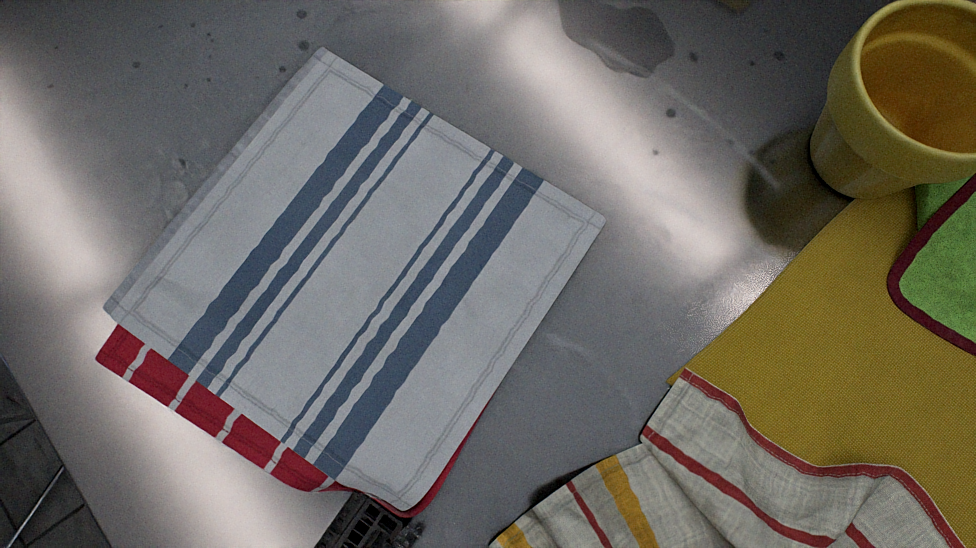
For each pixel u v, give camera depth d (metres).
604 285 0.422
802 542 0.361
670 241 0.429
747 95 0.455
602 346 0.412
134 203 0.438
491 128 0.450
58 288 0.424
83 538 1.232
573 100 0.455
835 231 0.428
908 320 0.413
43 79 0.462
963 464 0.391
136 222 0.435
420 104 0.455
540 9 0.473
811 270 0.421
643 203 0.435
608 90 0.456
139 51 0.467
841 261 0.423
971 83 0.385
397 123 0.447
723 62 0.461
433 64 0.463
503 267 0.421
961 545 0.378
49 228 0.434
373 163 0.440
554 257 0.422
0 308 0.421
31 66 0.465
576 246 0.424
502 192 0.434
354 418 0.398
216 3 0.477
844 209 0.432
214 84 0.460
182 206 0.437
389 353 0.408
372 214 0.430
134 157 0.446
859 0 0.473
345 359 0.407
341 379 0.404
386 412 0.399
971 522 0.383
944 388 0.403
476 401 0.400
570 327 0.415
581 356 0.410
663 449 0.386
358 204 0.432
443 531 0.385
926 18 0.374
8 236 0.433
